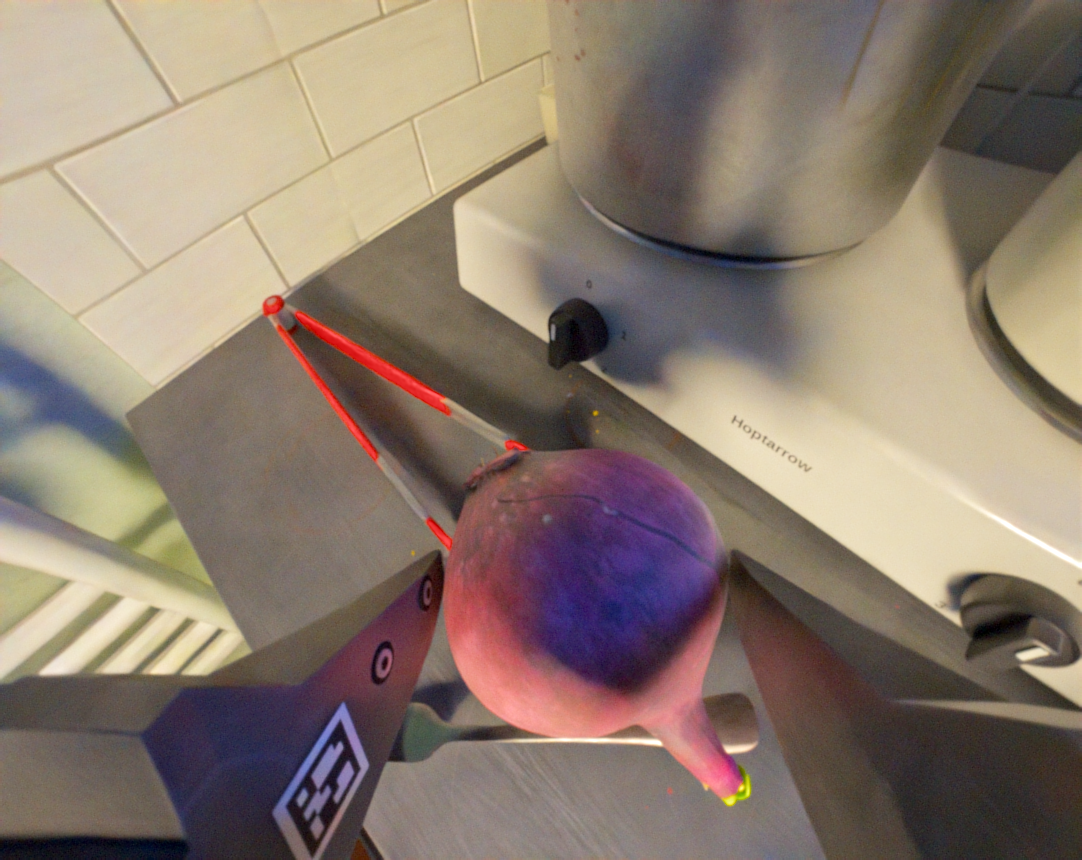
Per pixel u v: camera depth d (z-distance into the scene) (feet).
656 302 0.775
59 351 0.959
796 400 0.667
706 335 0.732
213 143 0.941
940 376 0.646
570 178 0.887
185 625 1.668
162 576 1.165
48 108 0.750
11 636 0.968
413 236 1.342
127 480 1.226
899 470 0.599
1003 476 0.556
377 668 0.291
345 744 0.257
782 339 0.709
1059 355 0.556
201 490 0.955
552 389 1.005
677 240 0.773
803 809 0.585
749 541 0.795
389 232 1.366
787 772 0.609
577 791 0.626
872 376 0.658
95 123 0.796
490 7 1.197
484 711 0.695
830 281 0.767
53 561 0.917
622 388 0.928
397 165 1.292
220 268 1.100
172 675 0.205
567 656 0.300
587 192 0.845
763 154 0.609
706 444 0.845
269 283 1.217
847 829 0.226
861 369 0.666
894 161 0.624
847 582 0.737
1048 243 0.562
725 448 0.816
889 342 0.687
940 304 0.719
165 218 0.954
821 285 0.763
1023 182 0.871
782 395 0.679
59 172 0.799
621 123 0.676
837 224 0.696
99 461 1.143
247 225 1.092
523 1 1.251
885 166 0.626
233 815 0.182
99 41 0.749
